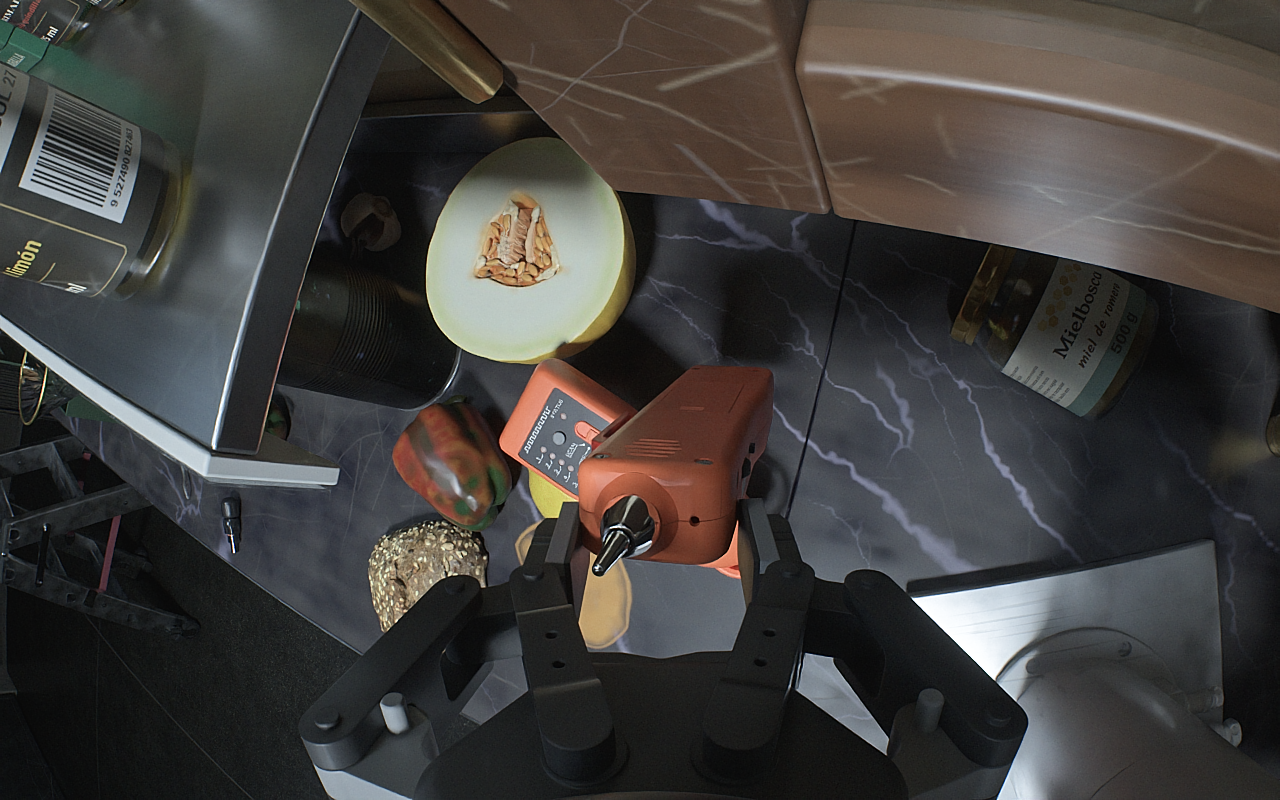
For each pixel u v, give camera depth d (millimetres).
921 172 83
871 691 135
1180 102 52
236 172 123
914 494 373
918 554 366
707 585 413
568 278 386
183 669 1981
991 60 61
